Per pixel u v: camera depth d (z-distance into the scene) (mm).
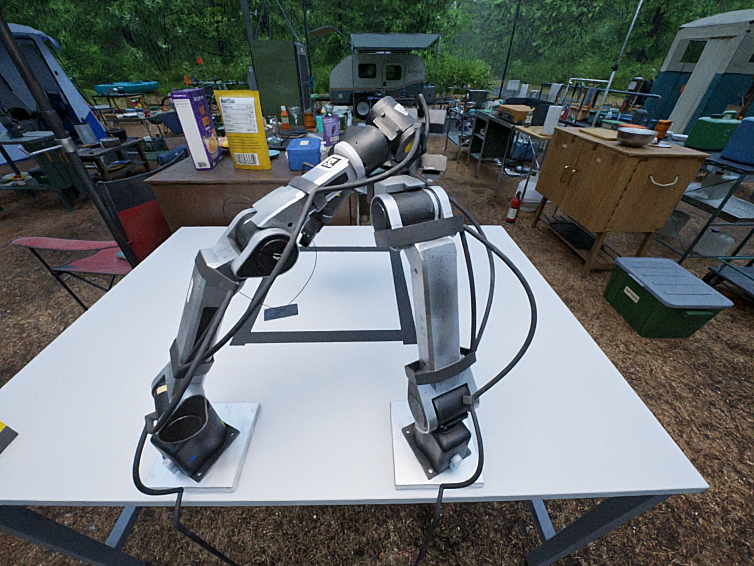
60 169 3123
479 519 1053
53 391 597
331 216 635
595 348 700
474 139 4502
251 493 459
